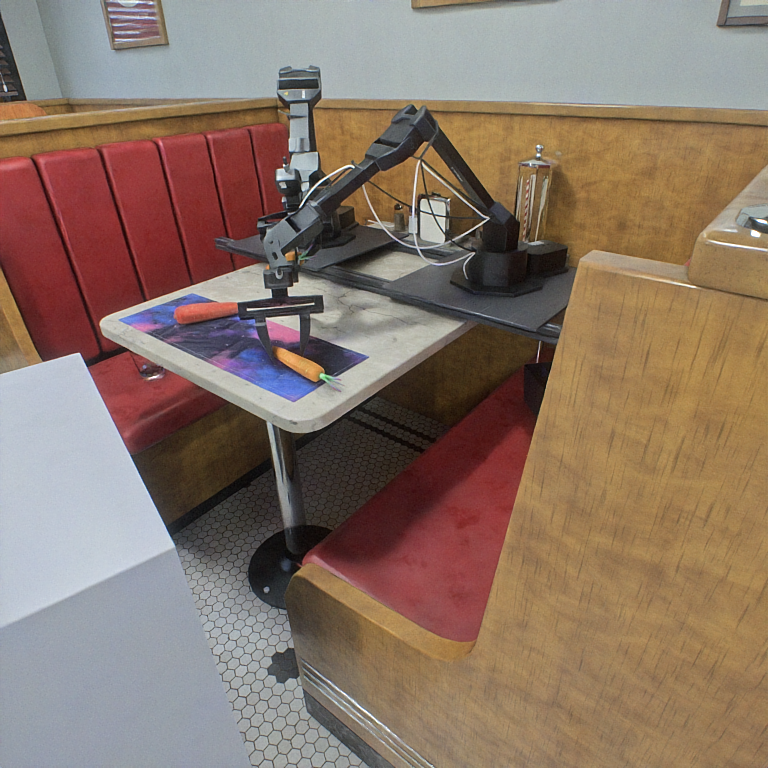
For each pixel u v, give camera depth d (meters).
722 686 0.439
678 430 0.371
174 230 1.692
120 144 1.515
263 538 1.608
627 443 0.401
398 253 1.530
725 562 0.390
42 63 2.787
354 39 1.643
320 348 1.027
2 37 2.612
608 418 0.402
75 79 2.749
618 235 1.388
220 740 0.627
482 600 0.867
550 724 0.615
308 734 1.126
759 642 0.400
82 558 0.462
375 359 0.985
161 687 0.533
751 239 0.288
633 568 0.446
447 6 1.426
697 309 0.330
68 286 1.486
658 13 1.149
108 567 0.453
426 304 1.178
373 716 0.939
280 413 0.839
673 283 0.333
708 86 1.150
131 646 0.488
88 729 0.498
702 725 0.470
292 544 1.431
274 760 1.083
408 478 1.129
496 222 1.116
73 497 0.529
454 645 0.719
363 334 1.077
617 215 1.369
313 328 1.107
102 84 2.611
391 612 0.794
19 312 1.370
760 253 0.286
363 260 1.483
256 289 1.311
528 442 1.224
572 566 0.488
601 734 0.565
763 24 1.036
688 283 0.328
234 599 1.423
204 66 2.108
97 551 0.468
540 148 1.330
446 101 1.512
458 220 1.545
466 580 0.902
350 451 1.961
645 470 0.400
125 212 1.559
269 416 0.856
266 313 0.939
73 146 1.456
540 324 1.012
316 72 1.229
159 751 0.571
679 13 1.126
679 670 0.461
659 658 0.469
